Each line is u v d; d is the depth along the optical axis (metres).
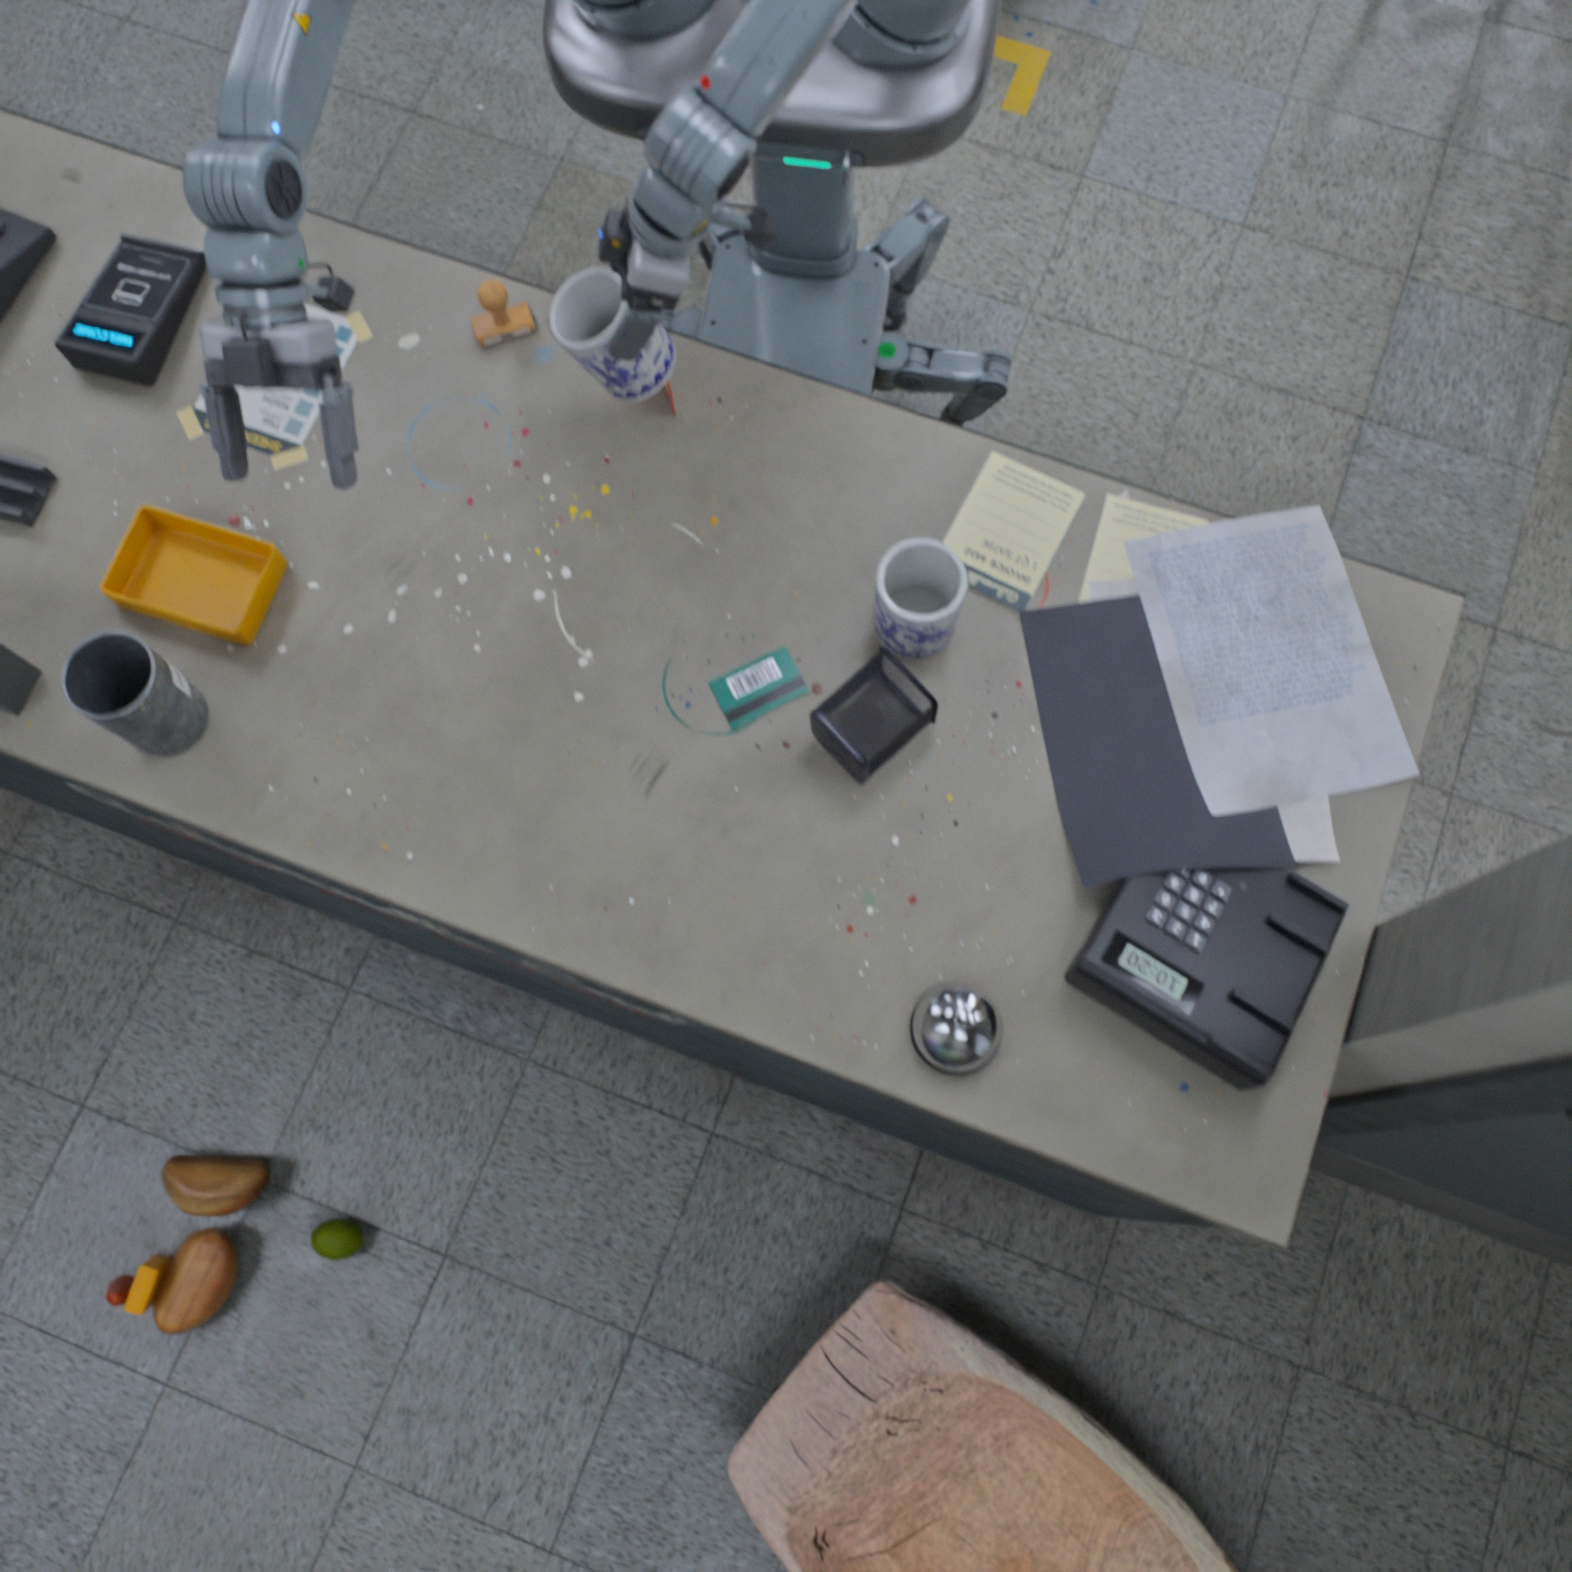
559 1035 2.253
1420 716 1.424
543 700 1.436
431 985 2.277
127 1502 2.073
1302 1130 1.314
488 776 1.414
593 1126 2.215
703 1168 2.196
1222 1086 1.326
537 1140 2.210
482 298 1.484
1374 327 2.593
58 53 2.787
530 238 2.660
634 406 1.527
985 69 1.568
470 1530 2.060
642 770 1.415
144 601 1.465
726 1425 2.095
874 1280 2.149
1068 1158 1.309
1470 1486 2.065
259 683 1.443
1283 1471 2.072
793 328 2.297
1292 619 1.452
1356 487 2.505
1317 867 1.382
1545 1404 2.094
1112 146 2.706
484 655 1.450
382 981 2.280
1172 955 1.300
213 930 2.304
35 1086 2.239
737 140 1.137
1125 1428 2.090
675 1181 2.191
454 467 1.509
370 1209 2.183
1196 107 2.729
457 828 1.400
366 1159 2.204
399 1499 2.072
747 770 1.414
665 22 1.543
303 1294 2.150
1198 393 2.559
